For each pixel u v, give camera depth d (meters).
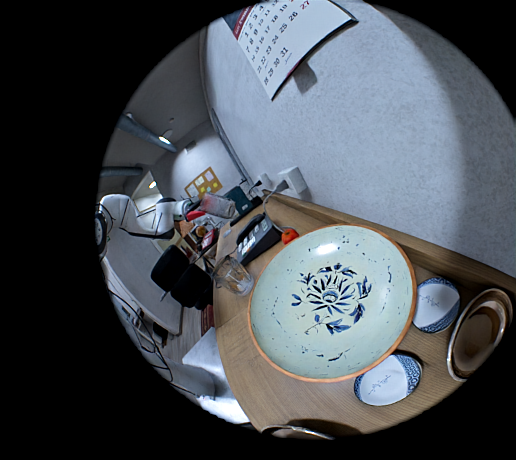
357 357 0.113
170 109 0.666
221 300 0.342
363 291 0.219
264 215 0.622
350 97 0.143
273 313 0.232
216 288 0.404
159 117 0.571
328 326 0.189
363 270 0.253
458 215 0.120
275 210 0.754
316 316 0.213
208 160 2.238
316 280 0.283
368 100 0.129
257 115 0.377
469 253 0.118
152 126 0.557
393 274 0.196
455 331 0.060
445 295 0.132
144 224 1.476
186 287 0.751
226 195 0.849
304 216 0.558
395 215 0.233
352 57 0.085
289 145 0.366
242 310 0.290
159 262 0.556
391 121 0.129
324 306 0.225
